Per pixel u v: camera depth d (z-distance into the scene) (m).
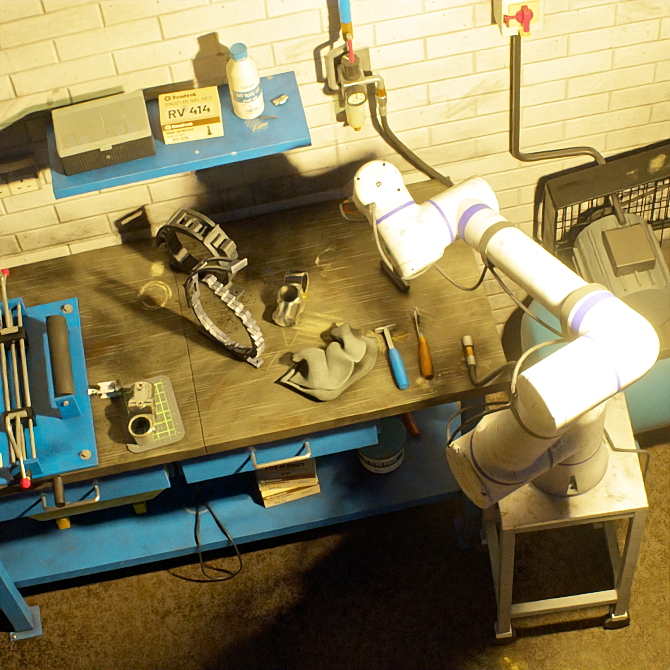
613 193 3.759
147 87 3.412
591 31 3.534
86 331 3.693
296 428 3.512
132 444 3.511
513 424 2.968
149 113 3.422
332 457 4.210
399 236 3.162
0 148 3.473
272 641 4.146
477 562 4.225
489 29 3.469
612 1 3.464
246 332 3.655
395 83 3.558
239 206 3.809
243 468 3.713
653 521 4.245
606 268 3.758
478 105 3.674
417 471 4.167
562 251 4.226
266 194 3.792
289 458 3.650
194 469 3.673
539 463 3.224
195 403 3.561
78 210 3.702
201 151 3.350
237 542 4.126
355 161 3.756
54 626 4.216
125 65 3.343
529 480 3.343
